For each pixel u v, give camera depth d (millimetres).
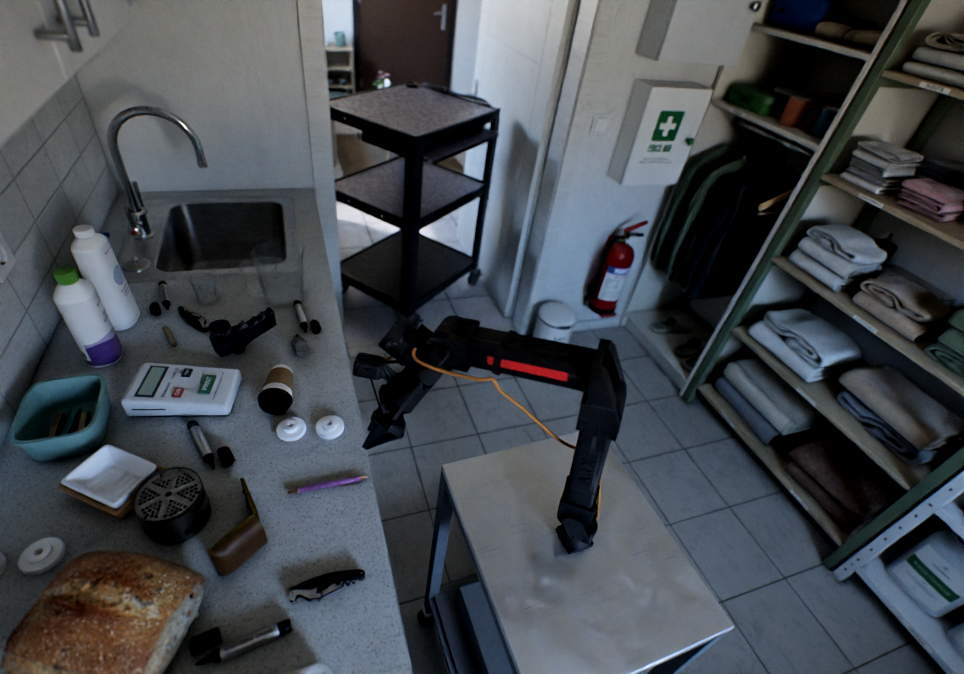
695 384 2395
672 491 2049
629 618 849
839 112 1627
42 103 508
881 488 1851
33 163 1114
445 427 2171
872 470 1913
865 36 1586
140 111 1247
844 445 2001
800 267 1867
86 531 785
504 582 872
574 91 1940
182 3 1388
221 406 967
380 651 704
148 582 658
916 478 1601
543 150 2219
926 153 1811
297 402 1038
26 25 495
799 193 1802
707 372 2338
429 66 5624
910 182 1509
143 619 628
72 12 615
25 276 1024
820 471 1889
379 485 1912
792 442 2160
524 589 867
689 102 1974
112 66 1428
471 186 2584
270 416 1002
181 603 667
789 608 1726
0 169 984
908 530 1588
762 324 2075
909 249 1897
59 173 1234
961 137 1712
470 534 934
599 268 2496
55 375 1019
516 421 2246
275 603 736
